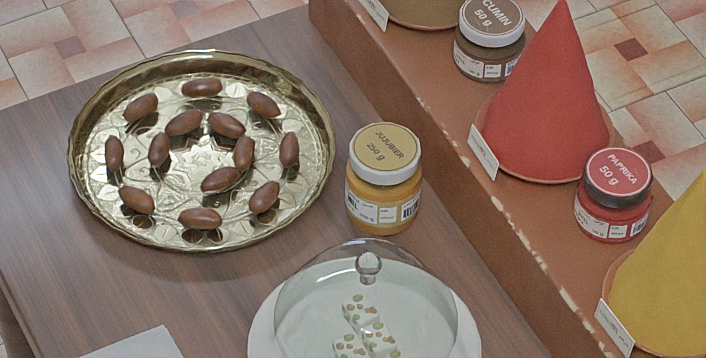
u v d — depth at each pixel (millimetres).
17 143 1799
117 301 1679
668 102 2962
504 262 1672
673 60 3023
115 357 1620
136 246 1720
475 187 1673
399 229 1730
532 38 1611
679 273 1484
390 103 1791
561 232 1624
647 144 2903
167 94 1842
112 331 1657
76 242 1721
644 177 1586
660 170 2869
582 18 3081
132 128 1812
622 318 1535
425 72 1745
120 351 1625
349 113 1833
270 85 1850
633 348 1545
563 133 1621
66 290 1685
